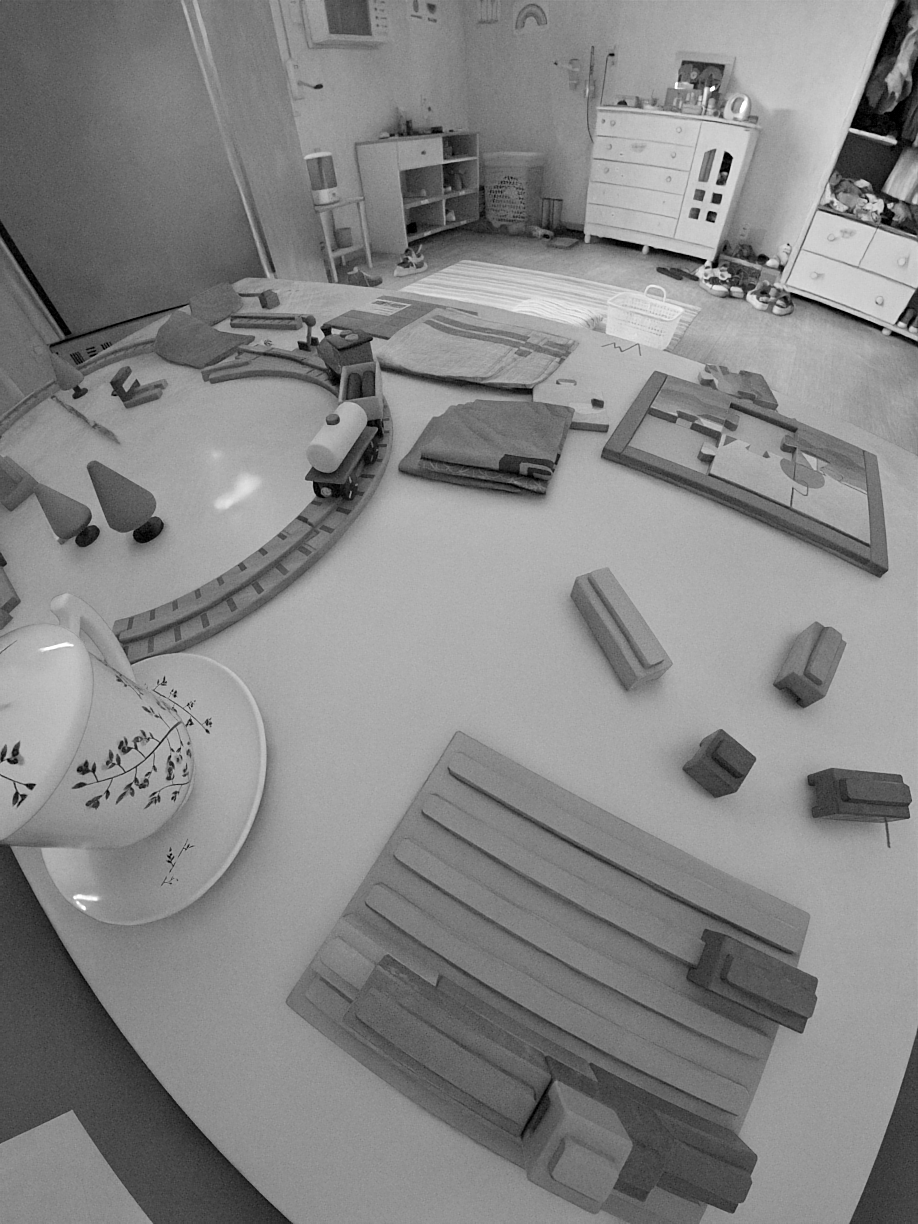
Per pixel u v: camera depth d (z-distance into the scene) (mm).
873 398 1457
